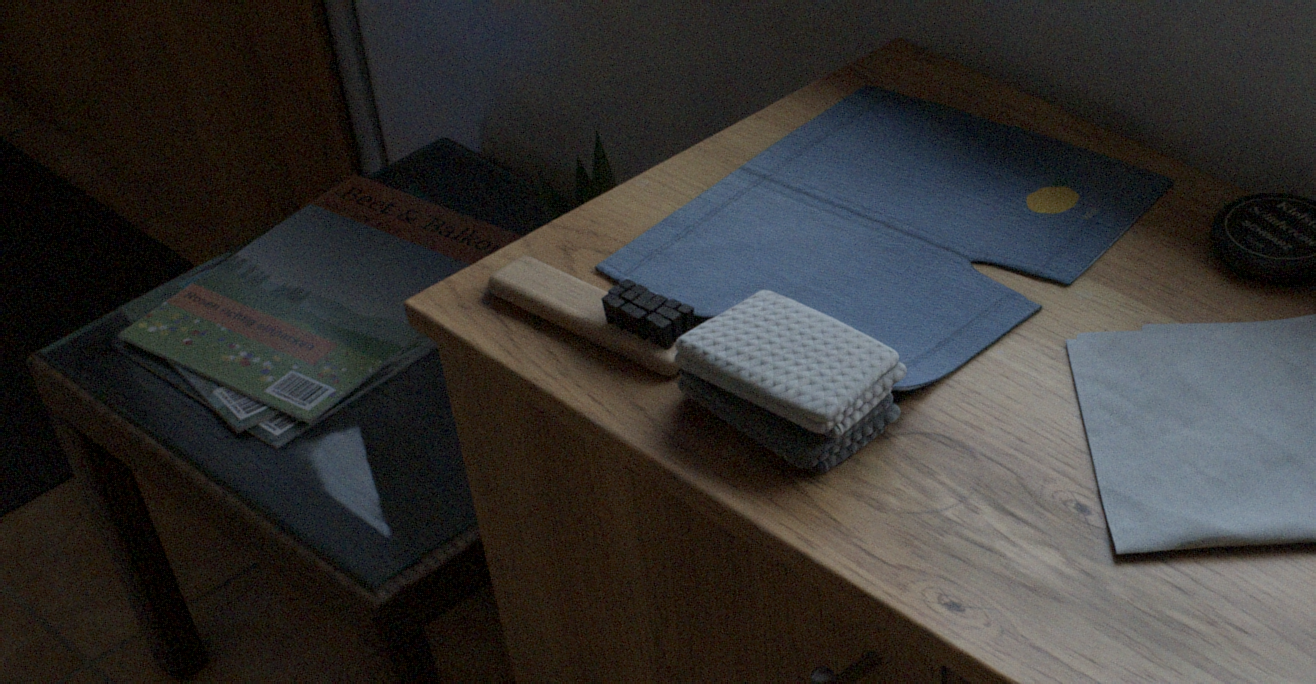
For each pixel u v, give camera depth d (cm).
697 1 161.2
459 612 204.3
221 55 221.2
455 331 118.7
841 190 128.7
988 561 104.2
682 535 116.5
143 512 182.1
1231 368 115.1
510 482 128.9
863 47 150.5
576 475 121.7
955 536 105.6
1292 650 99.4
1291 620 100.9
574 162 188.0
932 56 141.7
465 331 118.7
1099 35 133.5
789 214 126.8
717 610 119.0
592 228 126.4
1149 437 110.8
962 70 140.3
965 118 135.2
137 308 170.7
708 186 129.8
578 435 118.4
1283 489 107.4
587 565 128.0
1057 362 116.3
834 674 105.7
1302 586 102.7
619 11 169.3
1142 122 135.3
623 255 123.6
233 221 245.3
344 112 210.4
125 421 162.0
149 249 250.6
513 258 124.1
